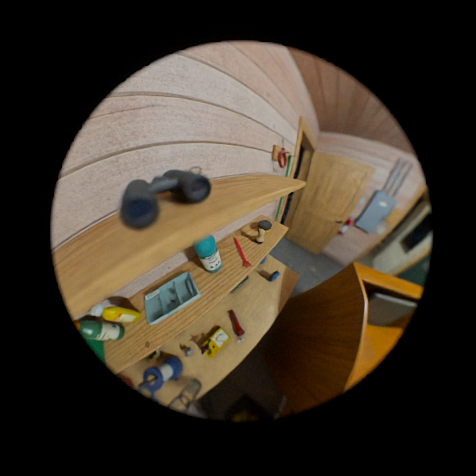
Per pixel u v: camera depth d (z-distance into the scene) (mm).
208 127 182
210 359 277
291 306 788
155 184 90
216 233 440
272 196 176
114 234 72
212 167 266
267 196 161
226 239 482
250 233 521
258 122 268
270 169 493
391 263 811
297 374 206
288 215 1967
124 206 55
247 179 283
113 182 102
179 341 324
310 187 1336
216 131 203
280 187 213
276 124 326
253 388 363
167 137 137
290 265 1668
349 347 125
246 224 586
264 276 696
